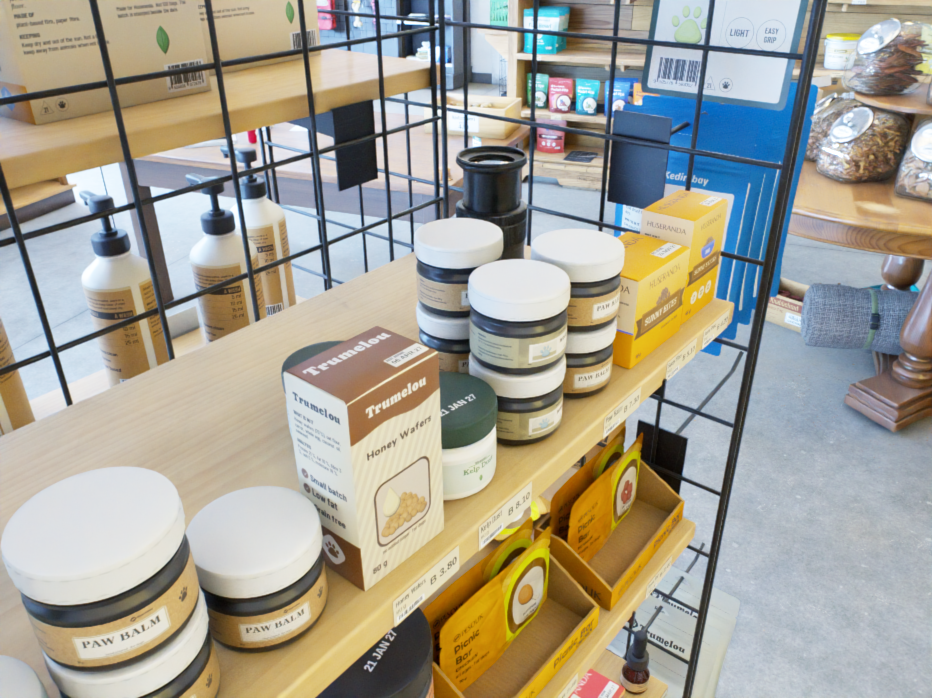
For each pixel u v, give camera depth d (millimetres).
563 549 685
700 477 2468
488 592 598
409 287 693
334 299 673
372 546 377
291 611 346
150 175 3251
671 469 799
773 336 3269
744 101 641
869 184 2570
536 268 472
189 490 453
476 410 430
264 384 554
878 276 3785
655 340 586
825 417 2751
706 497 2385
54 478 464
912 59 2567
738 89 641
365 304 664
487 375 467
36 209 4595
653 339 582
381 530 378
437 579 408
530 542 670
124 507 286
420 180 849
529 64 5062
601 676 828
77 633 271
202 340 948
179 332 962
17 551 267
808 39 553
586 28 4942
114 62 579
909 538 2224
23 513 284
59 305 3580
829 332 2854
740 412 705
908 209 2357
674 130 724
